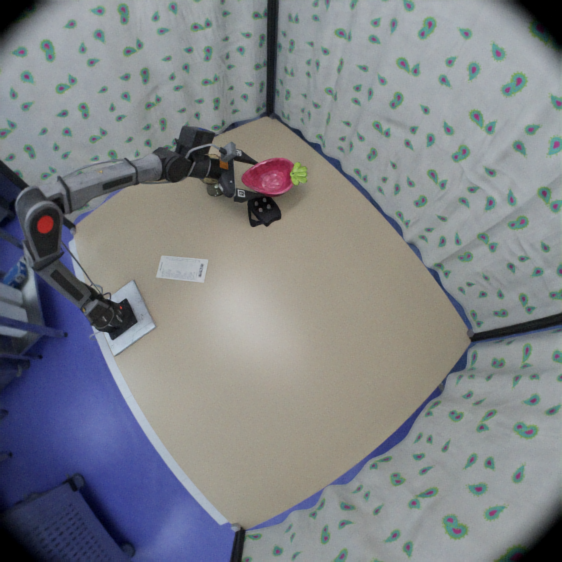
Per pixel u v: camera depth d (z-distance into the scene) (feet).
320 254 2.140
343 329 1.940
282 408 1.734
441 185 1.549
